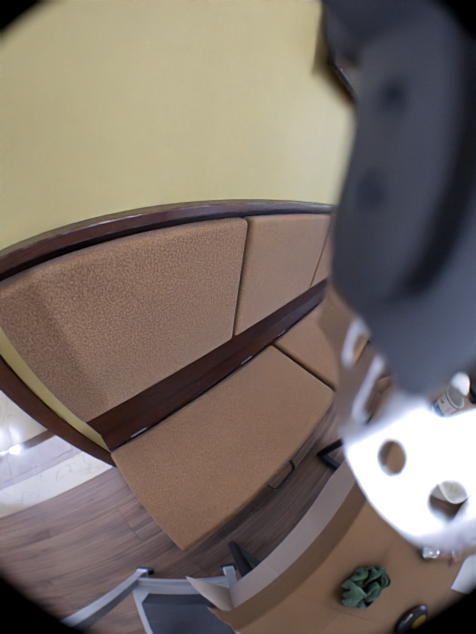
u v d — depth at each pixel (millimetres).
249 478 424
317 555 131
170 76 191
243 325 675
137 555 327
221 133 336
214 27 141
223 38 171
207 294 467
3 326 156
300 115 435
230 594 106
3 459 357
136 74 155
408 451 245
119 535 382
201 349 565
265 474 436
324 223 742
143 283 327
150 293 348
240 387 663
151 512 302
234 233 427
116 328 325
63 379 270
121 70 135
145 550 361
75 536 279
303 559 137
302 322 986
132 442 446
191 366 654
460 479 138
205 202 371
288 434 541
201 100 259
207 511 335
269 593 84
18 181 135
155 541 413
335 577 84
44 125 117
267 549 448
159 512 306
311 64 317
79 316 258
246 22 150
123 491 567
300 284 869
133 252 284
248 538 493
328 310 50
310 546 162
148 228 323
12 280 157
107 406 386
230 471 435
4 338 200
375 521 151
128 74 147
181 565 340
